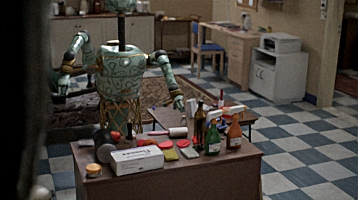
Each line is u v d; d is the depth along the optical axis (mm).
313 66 5213
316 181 3402
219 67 7047
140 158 1938
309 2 5155
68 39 6508
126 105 2622
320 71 5078
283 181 3400
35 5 375
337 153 3913
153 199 2012
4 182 763
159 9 7358
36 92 496
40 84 492
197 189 2088
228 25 6372
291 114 4920
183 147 2214
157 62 2217
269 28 5875
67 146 3983
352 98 5545
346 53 7046
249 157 2148
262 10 6166
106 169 1974
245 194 2211
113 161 1944
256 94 5649
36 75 466
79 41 2051
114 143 2073
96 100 4129
